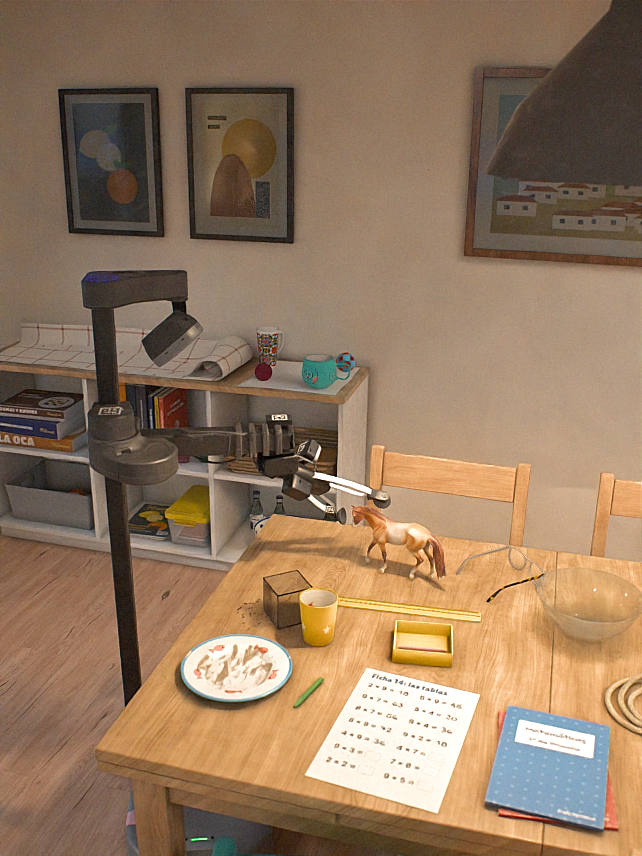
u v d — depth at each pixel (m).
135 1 3.107
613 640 1.645
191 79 3.150
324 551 1.974
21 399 3.463
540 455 3.272
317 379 2.992
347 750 1.348
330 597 1.640
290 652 1.599
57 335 3.504
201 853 1.882
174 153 3.262
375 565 1.915
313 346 3.373
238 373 3.215
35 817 2.157
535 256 3.010
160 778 1.328
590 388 3.136
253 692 1.459
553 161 1.147
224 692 1.458
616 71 1.136
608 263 2.952
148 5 3.100
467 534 3.464
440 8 2.845
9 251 3.597
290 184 3.158
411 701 1.465
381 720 1.418
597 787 1.259
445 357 3.245
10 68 3.324
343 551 1.975
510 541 2.129
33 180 3.458
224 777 1.291
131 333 3.439
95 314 1.578
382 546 1.860
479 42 2.849
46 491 3.495
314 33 2.980
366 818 1.242
